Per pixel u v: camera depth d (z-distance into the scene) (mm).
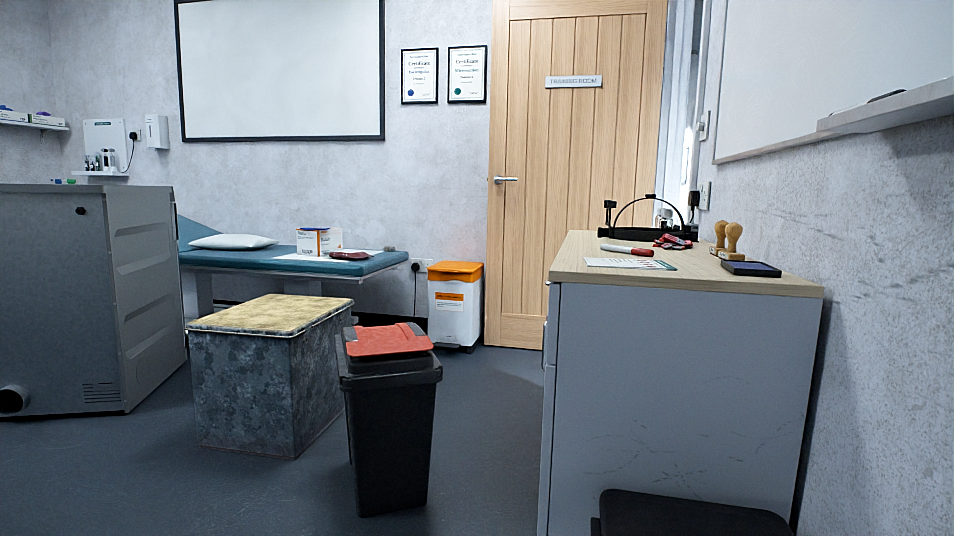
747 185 1062
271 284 3292
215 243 2723
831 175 691
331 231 2657
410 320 3088
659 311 722
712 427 730
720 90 1282
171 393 2068
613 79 2454
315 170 3084
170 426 1780
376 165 2983
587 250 1033
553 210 2626
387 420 1263
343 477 1497
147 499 1355
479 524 1298
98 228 1723
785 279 714
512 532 1269
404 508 1348
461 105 2805
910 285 507
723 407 721
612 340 745
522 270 2724
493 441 1741
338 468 1545
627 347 741
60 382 1775
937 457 451
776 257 879
